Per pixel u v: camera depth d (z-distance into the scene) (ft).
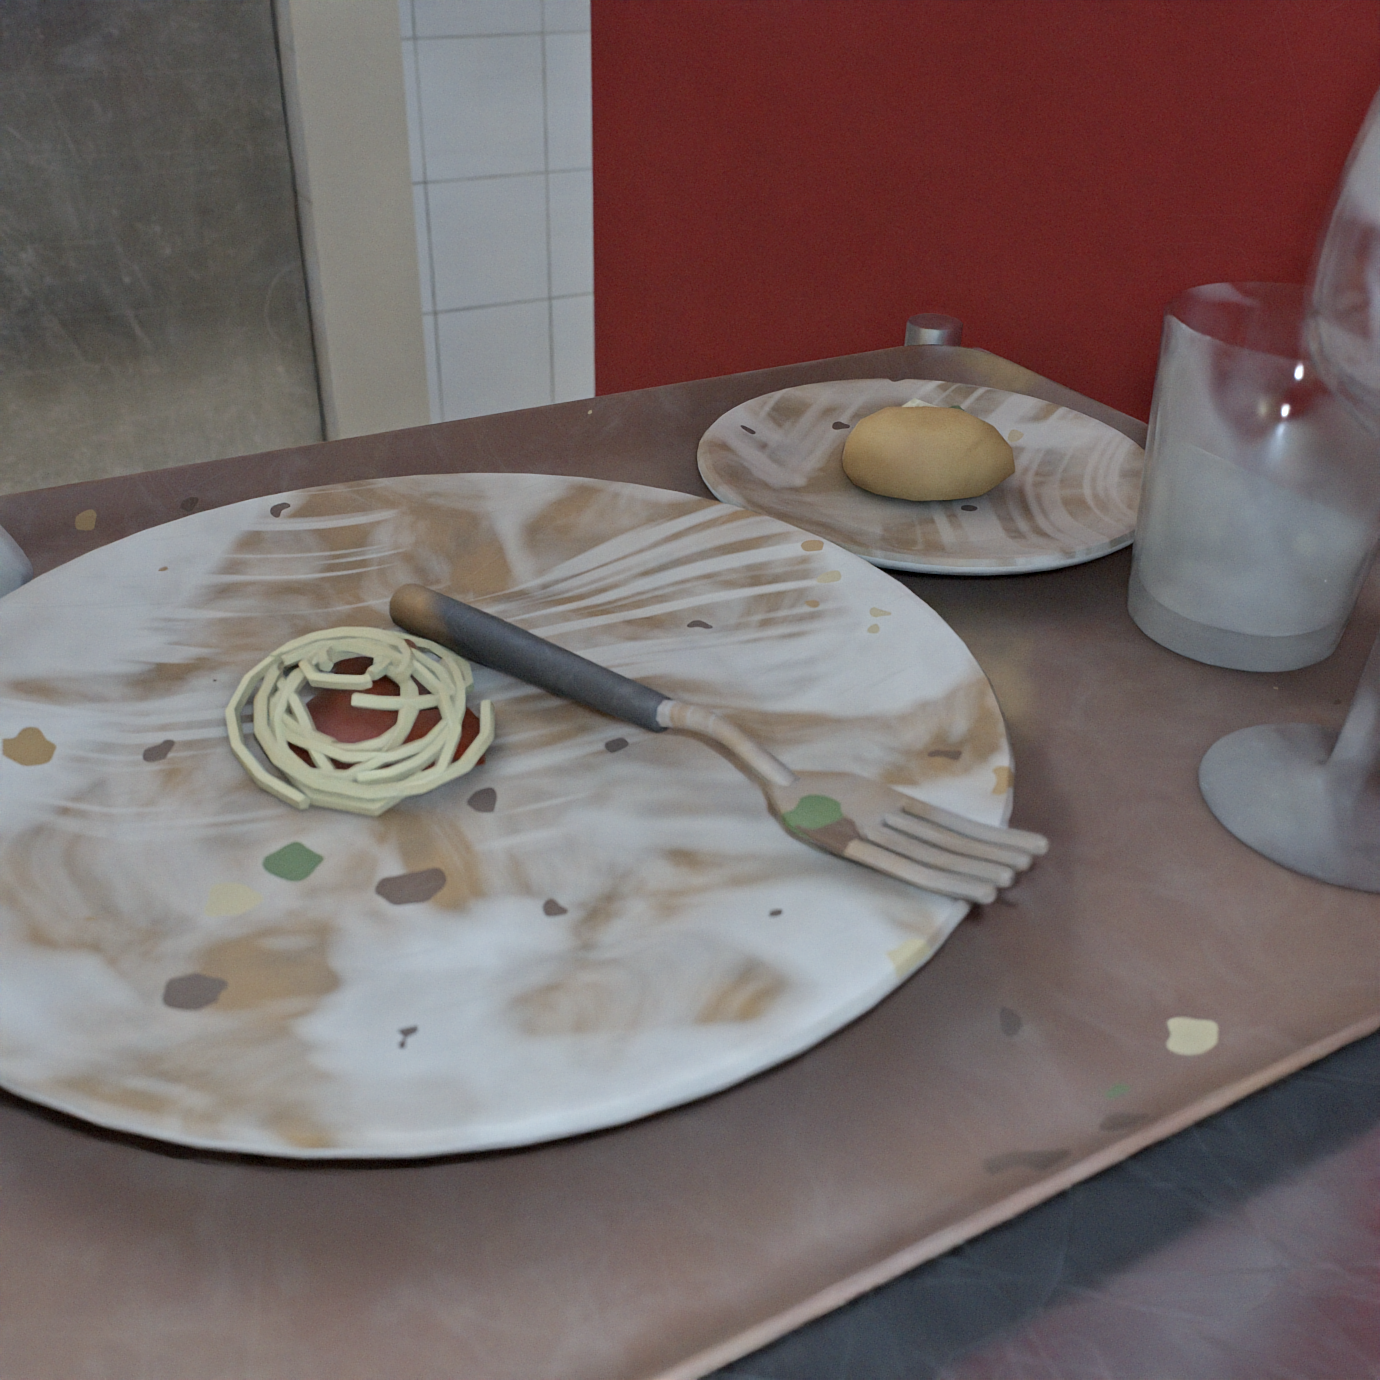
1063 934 0.986
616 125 3.534
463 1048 0.809
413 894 0.963
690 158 3.237
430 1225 0.770
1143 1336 0.735
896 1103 0.852
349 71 6.286
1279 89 1.818
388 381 7.093
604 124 3.593
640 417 1.743
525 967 0.901
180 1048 0.796
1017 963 0.960
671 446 1.737
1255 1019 0.920
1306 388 1.887
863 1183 0.801
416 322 7.010
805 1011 0.814
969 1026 0.908
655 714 1.069
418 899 0.959
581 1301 0.733
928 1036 0.900
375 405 7.123
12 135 6.044
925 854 0.923
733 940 0.905
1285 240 1.863
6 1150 0.806
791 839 1.014
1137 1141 0.762
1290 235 1.854
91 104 6.128
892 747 1.089
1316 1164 0.833
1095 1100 0.858
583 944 0.924
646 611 1.313
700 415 1.779
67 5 5.908
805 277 2.921
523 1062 0.792
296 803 1.036
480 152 7.007
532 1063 0.791
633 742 1.129
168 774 1.076
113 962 0.874
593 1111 0.748
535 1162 0.808
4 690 1.119
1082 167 2.156
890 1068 0.876
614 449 1.712
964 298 2.479
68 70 6.025
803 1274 0.739
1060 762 1.169
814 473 1.615
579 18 6.914
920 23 2.413
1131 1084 0.870
